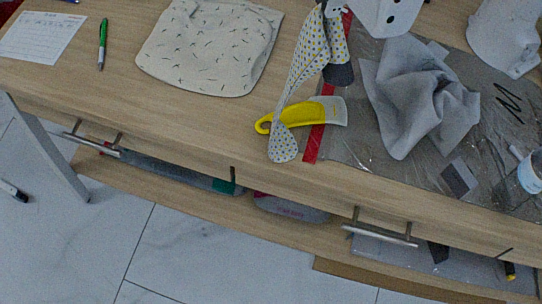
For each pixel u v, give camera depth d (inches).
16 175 52.75
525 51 27.51
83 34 27.81
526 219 22.33
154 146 27.46
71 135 26.92
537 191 19.03
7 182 52.00
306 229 44.05
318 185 23.03
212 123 24.41
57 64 26.22
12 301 43.16
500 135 25.57
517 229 21.98
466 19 31.80
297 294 47.91
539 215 22.54
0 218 48.99
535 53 30.67
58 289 45.27
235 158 23.37
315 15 16.51
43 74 25.71
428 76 22.60
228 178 28.08
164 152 27.76
